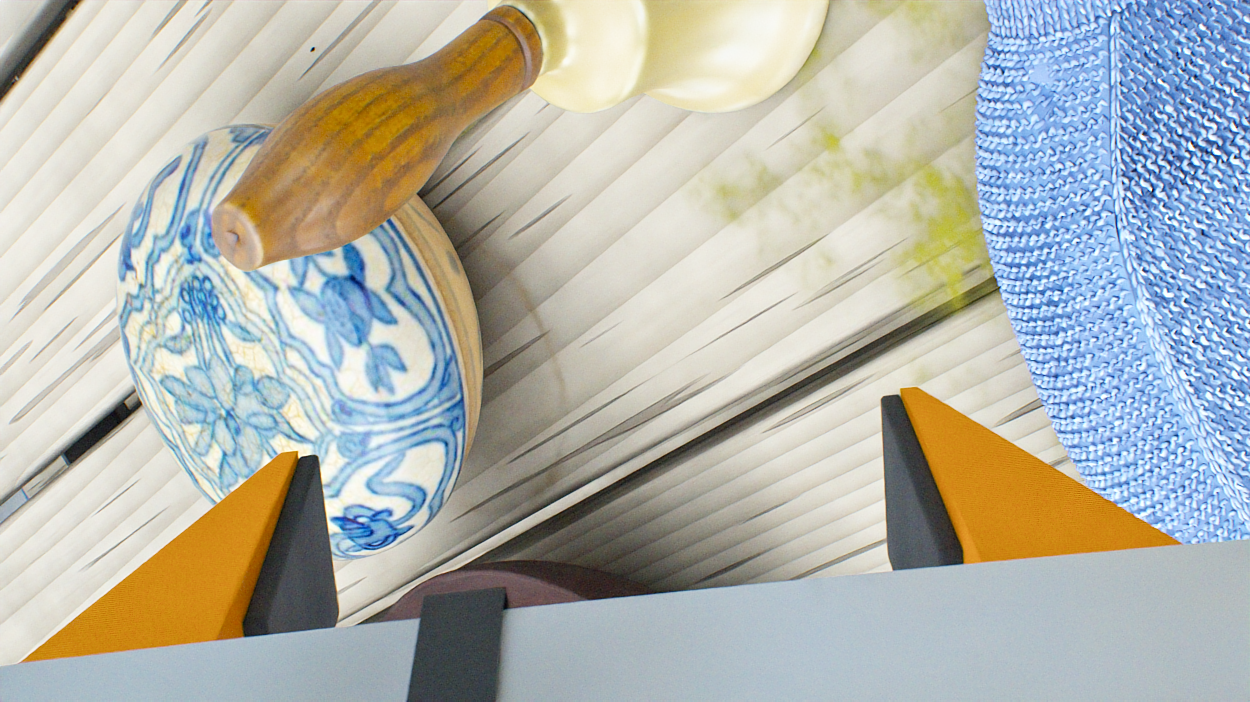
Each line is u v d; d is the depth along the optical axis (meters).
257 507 0.171
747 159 0.481
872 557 0.513
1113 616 0.092
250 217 0.349
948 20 0.431
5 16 0.642
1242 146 0.374
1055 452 0.463
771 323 0.499
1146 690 0.086
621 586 0.524
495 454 0.588
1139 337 0.403
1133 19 0.386
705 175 0.492
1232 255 0.383
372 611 1.663
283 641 0.098
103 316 0.684
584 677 0.092
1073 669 0.088
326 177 0.357
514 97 0.523
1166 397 0.406
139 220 0.531
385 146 0.365
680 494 0.547
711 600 0.098
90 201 0.659
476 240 0.553
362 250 0.501
